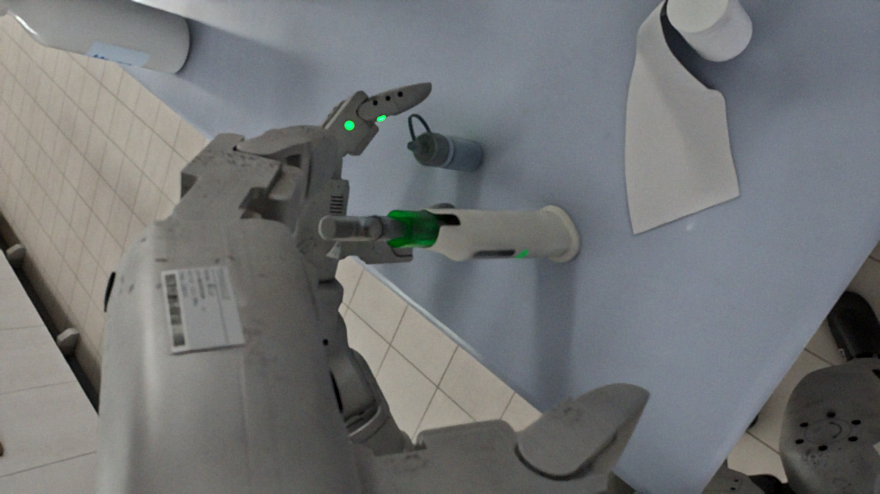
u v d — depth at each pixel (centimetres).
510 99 44.0
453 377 157.7
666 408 37.3
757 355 34.1
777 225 33.4
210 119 68.5
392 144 51.2
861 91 30.9
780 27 33.1
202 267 10.7
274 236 12.2
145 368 8.9
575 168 40.9
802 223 32.6
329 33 56.0
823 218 32.0
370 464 11.3
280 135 18.3
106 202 283.9
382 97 38.1
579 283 40.8
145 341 9.2
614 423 14.1
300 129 19.7
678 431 36.9
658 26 33.0
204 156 15.6
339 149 37.7
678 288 36.8
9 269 320.1
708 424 35.8
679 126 36.5
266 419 9.0
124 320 9.9
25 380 256.7
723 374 35.2
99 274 289.6
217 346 9.4
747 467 114.3
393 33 51.0
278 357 9.7
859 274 103.0
